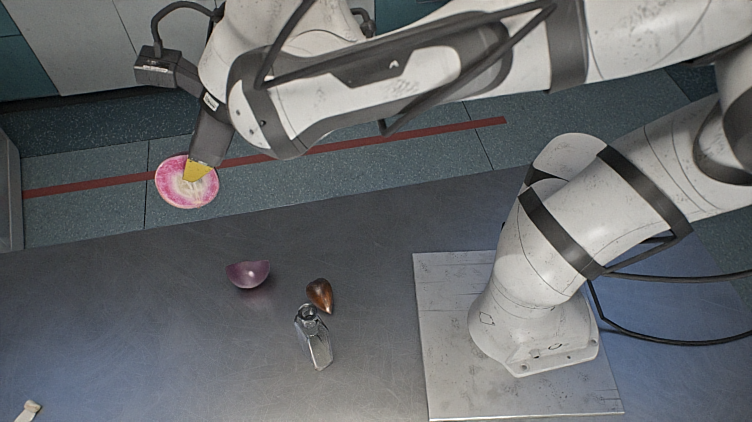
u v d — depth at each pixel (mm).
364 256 1058
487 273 1020
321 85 431
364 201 1139
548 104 2617
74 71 2442
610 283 1017
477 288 1001
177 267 1047
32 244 2161
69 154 2451
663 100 2623
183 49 2464
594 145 695
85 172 2386
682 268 1035
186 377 918
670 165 508
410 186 1163
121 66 2469
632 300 995
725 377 910
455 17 384
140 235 1093
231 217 1118
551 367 902
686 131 498
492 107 2609
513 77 399
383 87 414
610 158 563
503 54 375
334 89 428
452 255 1045
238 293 1012
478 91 399
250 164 2405
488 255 1044
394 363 928
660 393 894
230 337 960
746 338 950
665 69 2760
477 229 1093
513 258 614
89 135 2522
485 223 1102
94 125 2561
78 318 986
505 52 374
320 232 1093
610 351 937
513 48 386
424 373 907
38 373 926
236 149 2461
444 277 1016
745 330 959
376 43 405
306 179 2349
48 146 2482
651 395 892
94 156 2443
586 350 919
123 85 2550
